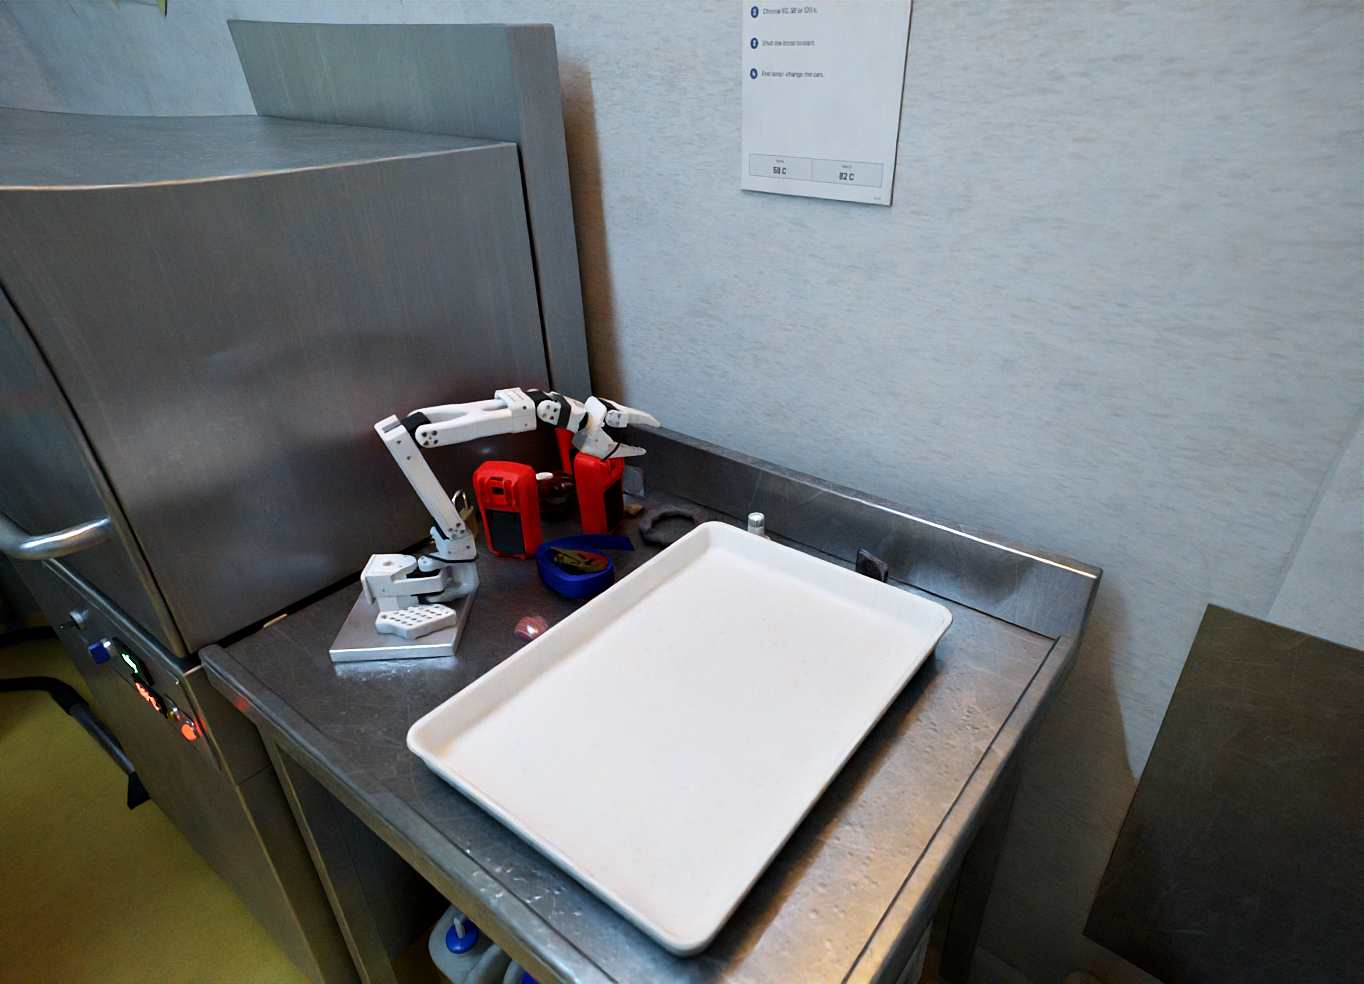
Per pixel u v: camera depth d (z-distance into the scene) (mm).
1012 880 1244
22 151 877
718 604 998
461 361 1092
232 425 887
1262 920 1005
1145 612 932
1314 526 791
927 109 851
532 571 1073
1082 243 812
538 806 741
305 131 1187
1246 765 931
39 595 1353
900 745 801
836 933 637
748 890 650
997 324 898
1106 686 1003
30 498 1039
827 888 670
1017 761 820
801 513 1096
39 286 731
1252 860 978
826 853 698
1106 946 1177
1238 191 720
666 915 649
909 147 879
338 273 926
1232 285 750
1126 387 843
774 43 921
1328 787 888
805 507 1087
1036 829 1171
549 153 1098
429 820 735
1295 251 714
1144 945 1133
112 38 1899
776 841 656
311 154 960
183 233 797
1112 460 883
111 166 841
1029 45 771
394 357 1013
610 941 634
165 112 1912
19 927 1639
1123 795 1055
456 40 1056
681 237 1122
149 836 1783
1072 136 780
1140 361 824
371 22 1339
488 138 1095
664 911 652
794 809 733
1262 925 1008
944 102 838
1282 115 687
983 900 1135
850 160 921
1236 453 805
